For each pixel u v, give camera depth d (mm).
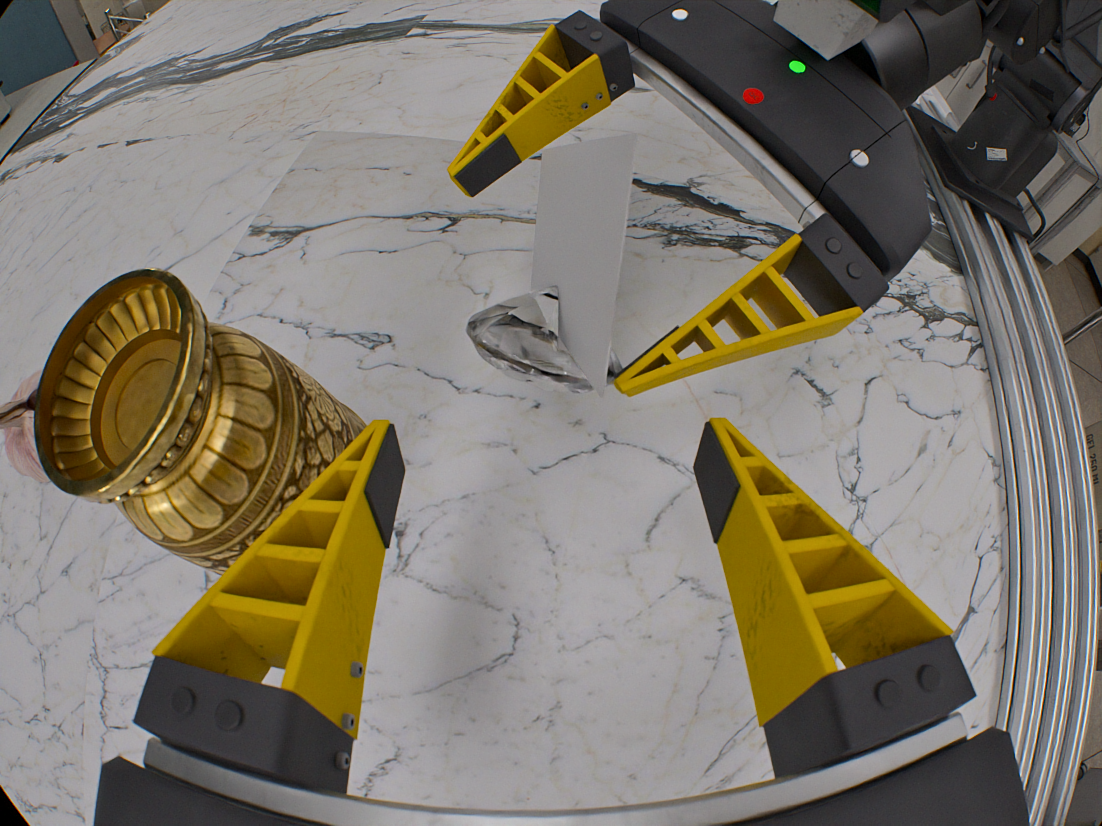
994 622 173
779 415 206
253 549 68
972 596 178
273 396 108
